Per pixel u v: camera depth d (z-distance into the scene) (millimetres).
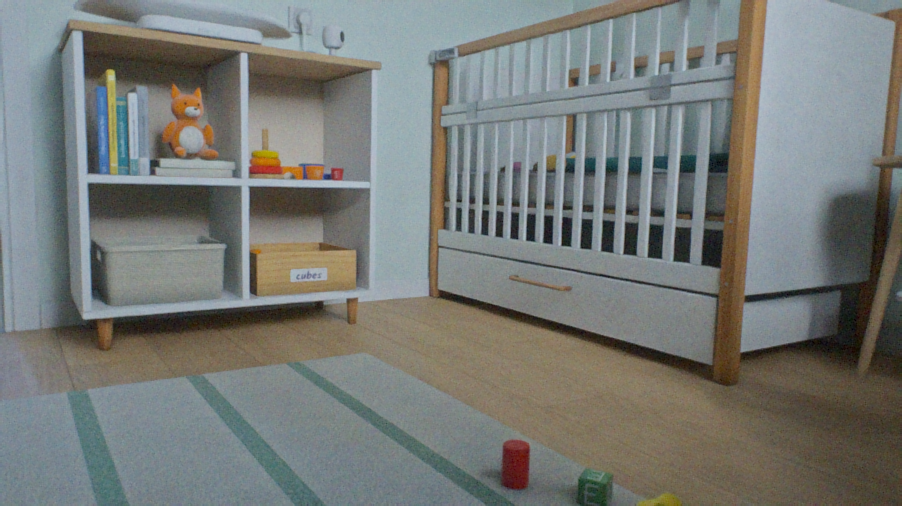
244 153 1764
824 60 1594
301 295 1892
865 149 1744
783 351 1843
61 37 1697
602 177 1813
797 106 1553
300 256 1907
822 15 1569
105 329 1653
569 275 1921
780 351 1842
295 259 1899
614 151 2662
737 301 1485
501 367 1603
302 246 2193
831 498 971
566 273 1931
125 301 1674
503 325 2075
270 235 2189
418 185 2503
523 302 2100
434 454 1070
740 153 1449
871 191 1785
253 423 1181
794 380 1565
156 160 1709
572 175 1938
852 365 1716
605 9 1770
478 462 1043
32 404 1252
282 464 1018
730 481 1016
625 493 953
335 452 1068
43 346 1687
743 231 1470
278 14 2151
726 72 1482
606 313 1807
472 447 1101
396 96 2414
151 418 1194
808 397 1440
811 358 1775
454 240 2414
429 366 1594
